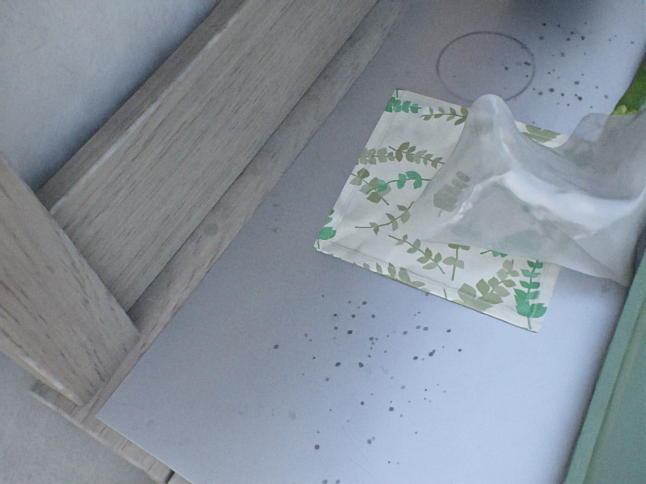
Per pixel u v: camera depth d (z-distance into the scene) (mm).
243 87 491
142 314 489
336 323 474
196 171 484
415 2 629
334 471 424
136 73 451
